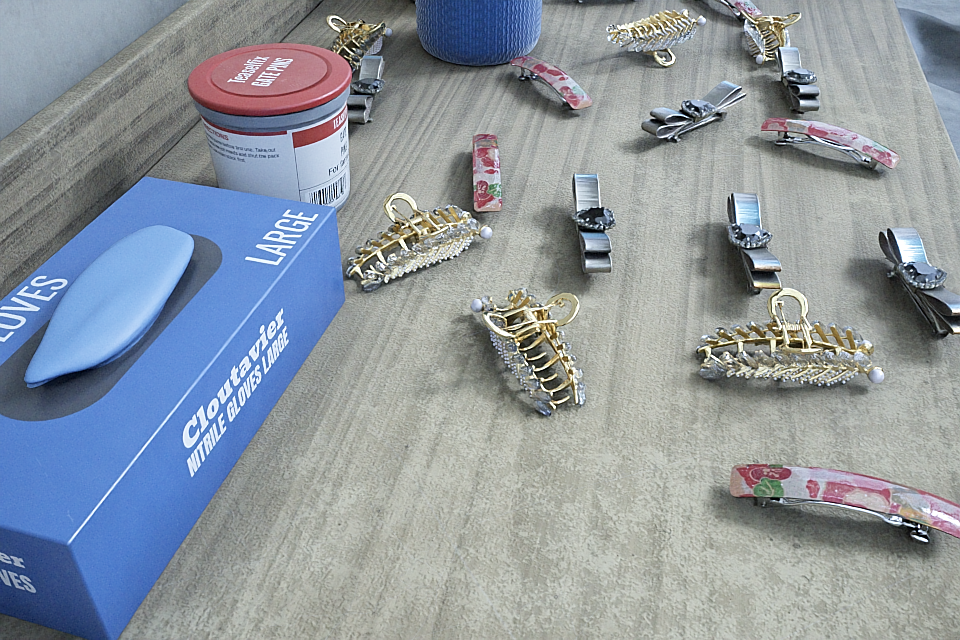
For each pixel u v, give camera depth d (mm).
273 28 835
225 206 503
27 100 583
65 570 336
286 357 476
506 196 640
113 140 613
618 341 517
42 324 421
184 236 462
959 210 630
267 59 595
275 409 472
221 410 418
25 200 534
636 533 411
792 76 754
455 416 469
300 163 575
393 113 742
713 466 443
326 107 563
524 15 798
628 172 668
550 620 376
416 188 648
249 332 431
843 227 612
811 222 616
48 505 338
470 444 454
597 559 400
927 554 402
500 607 381
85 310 408
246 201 508
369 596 384
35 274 452
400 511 420
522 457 447
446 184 653
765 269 529
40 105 596
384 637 369
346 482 434
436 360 503
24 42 572
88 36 635
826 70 816
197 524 413
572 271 570
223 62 591
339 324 527
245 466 441
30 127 544
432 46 816
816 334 523
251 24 790
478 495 428
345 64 592
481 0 773
